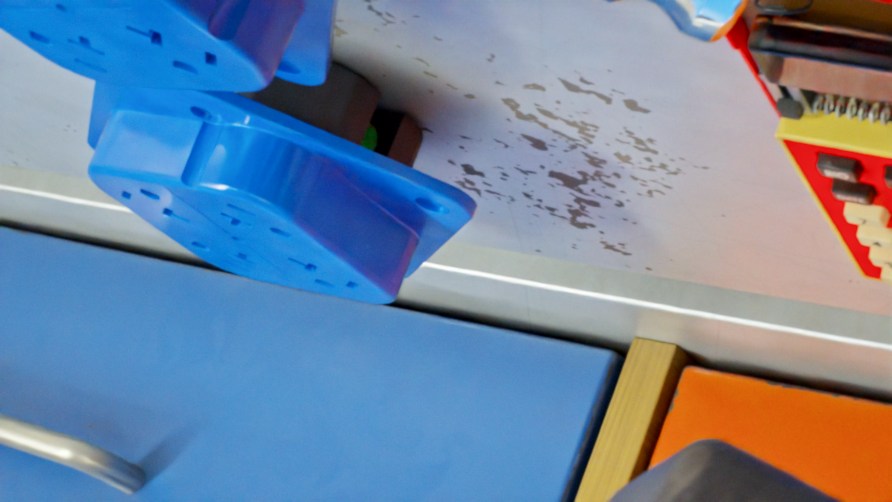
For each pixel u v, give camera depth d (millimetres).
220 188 518
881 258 452
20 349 857
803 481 129
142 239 845
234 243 566
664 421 686
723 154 498
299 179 520
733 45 390
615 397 689
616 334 704
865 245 456
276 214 518
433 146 579
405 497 717
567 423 695
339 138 516
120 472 775
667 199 547
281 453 756
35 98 691
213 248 582
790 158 422
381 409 740
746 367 682
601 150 529
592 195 568
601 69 475
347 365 757
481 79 512
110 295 841
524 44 478
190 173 527
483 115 538
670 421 674
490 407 715
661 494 128
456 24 482
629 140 514
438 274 716
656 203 554
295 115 532
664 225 569
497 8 463
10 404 845
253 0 406
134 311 829
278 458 756
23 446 785
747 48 398
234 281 807
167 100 526
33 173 847
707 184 524
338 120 536
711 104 470
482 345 729
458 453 714
